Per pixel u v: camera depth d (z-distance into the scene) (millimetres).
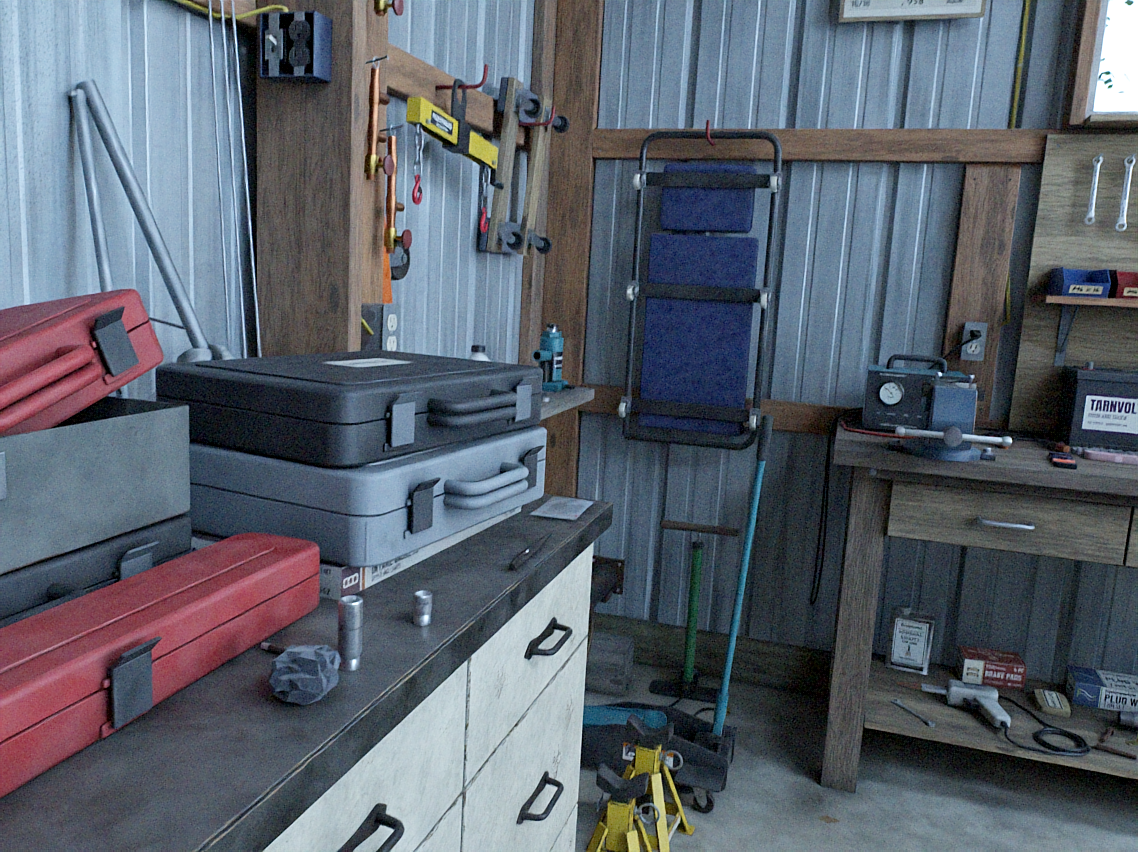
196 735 665
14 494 738
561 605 1300
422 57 2088
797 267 2712
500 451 1155
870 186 2618
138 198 1232
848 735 2282
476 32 2350
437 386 1048
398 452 1000
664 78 2758
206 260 1467
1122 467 2075
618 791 1788
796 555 2831
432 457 1030
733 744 2336
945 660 2752
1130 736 2259
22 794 582
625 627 3002
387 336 1589
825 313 2705
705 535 2914
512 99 2373
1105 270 2298
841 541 2781
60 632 661
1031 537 2068
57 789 589
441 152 2233
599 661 2766
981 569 2666
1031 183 2489
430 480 984
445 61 2205
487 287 2589
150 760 629
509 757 1143
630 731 2017
